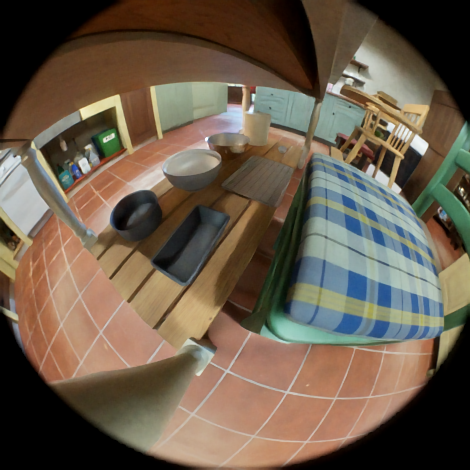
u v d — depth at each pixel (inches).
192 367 5.61
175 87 57.49
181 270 15.50
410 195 45.36
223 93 105.61
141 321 16.42
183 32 2.11
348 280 3.99
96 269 20.36
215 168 20.87
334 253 4.74
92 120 38.47
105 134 39.48
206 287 14.56
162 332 10.80
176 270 15.44
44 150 19.44
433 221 39.51
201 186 21.94
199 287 14.50
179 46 2.89
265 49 4.21
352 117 53.17
